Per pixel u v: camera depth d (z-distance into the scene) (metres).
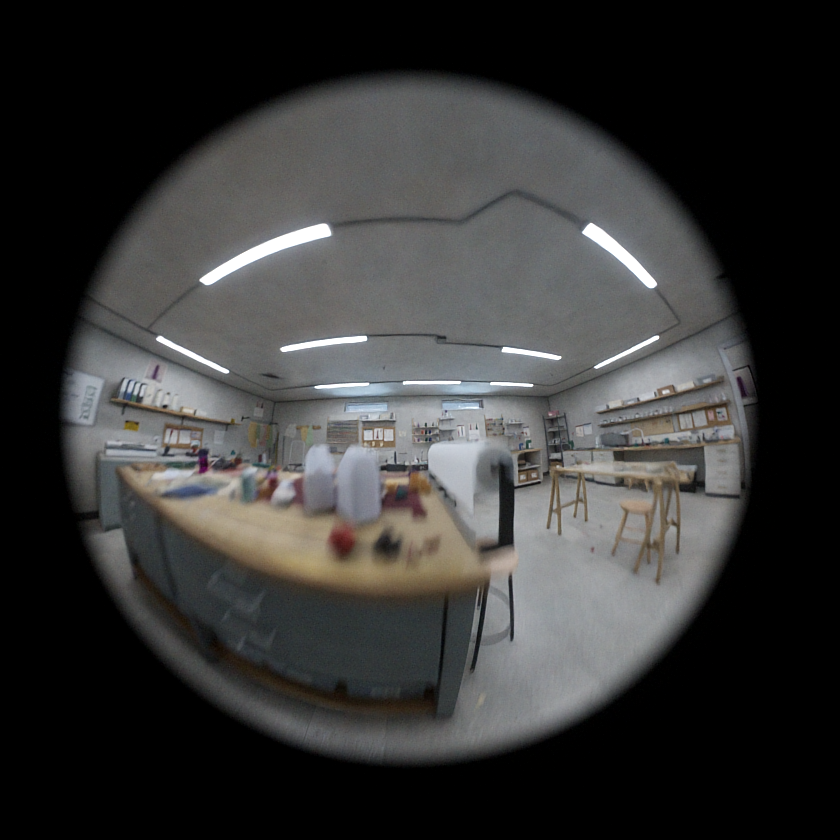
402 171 0.304
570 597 0.444
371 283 0.985
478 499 2.632
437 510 0.542
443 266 0.856
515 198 0.355
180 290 0.447
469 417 3.768
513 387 3.286
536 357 1.962
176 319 0.631
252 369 1.940
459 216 0.517
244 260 0.522
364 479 0.464
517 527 1.481
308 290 0.947
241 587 0.177
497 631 0.418
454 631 0.193
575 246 0.478
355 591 0.198
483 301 1.142
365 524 0.438
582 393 2.757
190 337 0.912
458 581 0.206
